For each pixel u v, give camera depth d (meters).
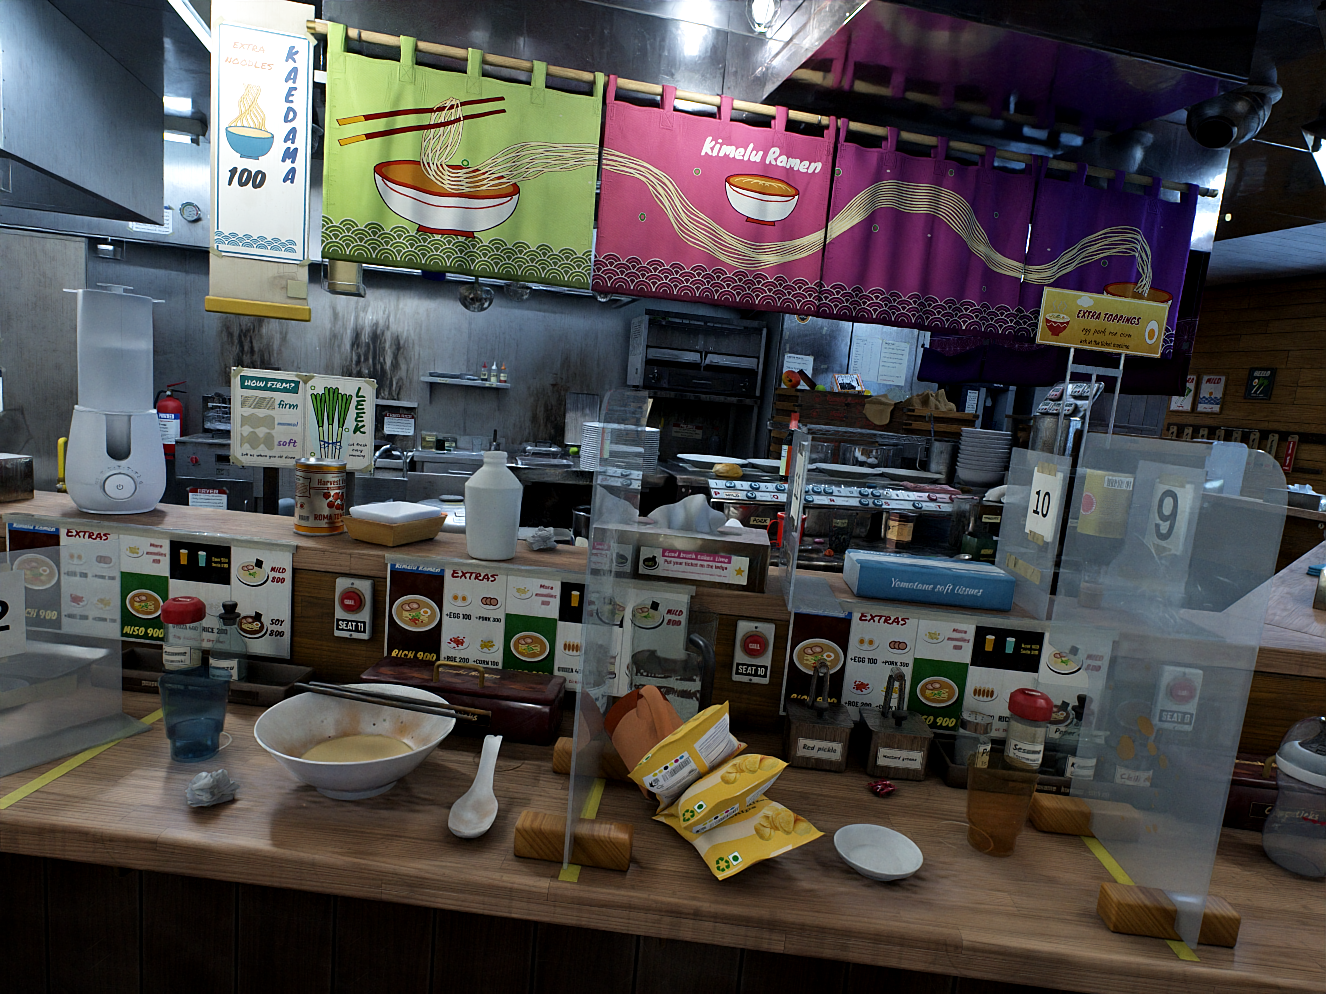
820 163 2.497
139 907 1.166
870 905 0.753
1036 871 0.836
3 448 3.200
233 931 1.159
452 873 0.746
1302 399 5.296
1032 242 2.711
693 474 2.872
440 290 5.595
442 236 2.276
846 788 0.979
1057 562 2.793
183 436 5.370
